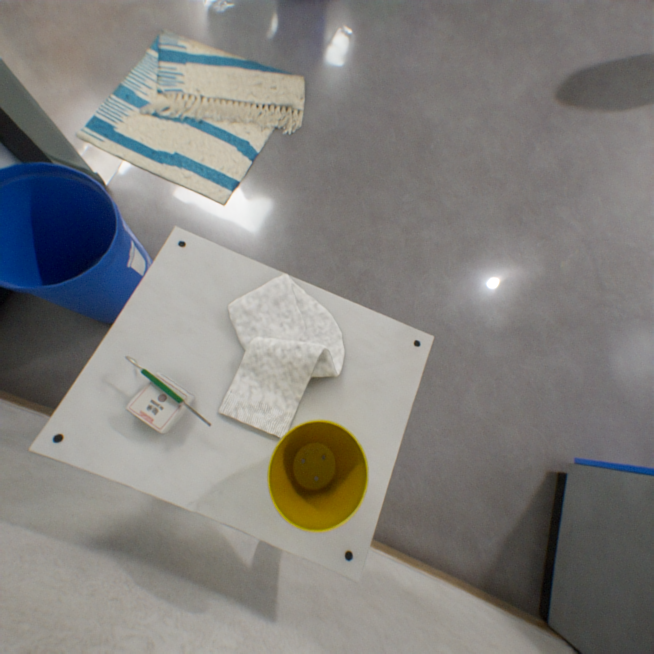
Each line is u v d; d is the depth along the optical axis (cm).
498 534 109.0
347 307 46.3
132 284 97.3
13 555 37.5
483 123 150.0
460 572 105.2
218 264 45.8
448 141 145.9
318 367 41.5
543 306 131.0
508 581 106.1
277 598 48.9
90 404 40.0
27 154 99.1
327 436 39.5
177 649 33.3
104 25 140.6
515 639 79.1
